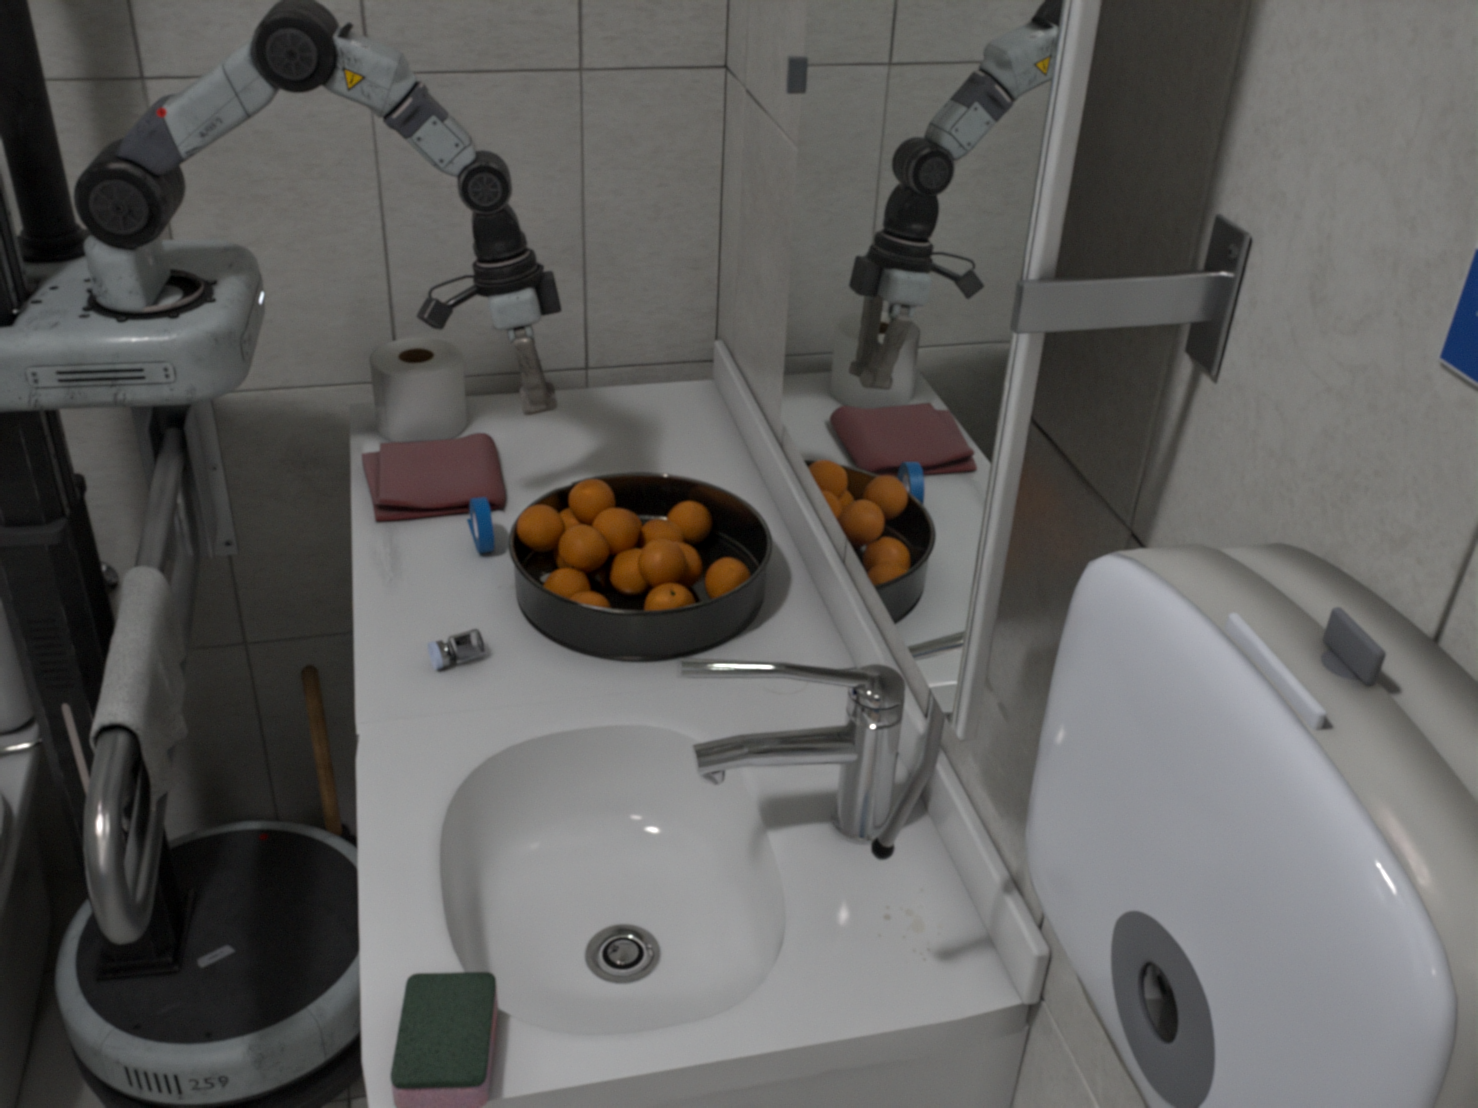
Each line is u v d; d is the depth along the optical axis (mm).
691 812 1358
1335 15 645
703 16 1739
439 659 1379
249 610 2038
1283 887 556
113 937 1278
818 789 1271
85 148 1656
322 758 2054
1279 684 579
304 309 1820
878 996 1080
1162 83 792
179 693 1543
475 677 1386
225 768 2178
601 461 1756
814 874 1184
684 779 1353
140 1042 1719
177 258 1487
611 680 1391
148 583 1530
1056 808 756
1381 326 634
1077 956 752
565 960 1247
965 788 1194
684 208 1866
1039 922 1069
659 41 1743
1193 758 613
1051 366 961
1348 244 651
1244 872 581
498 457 1754
